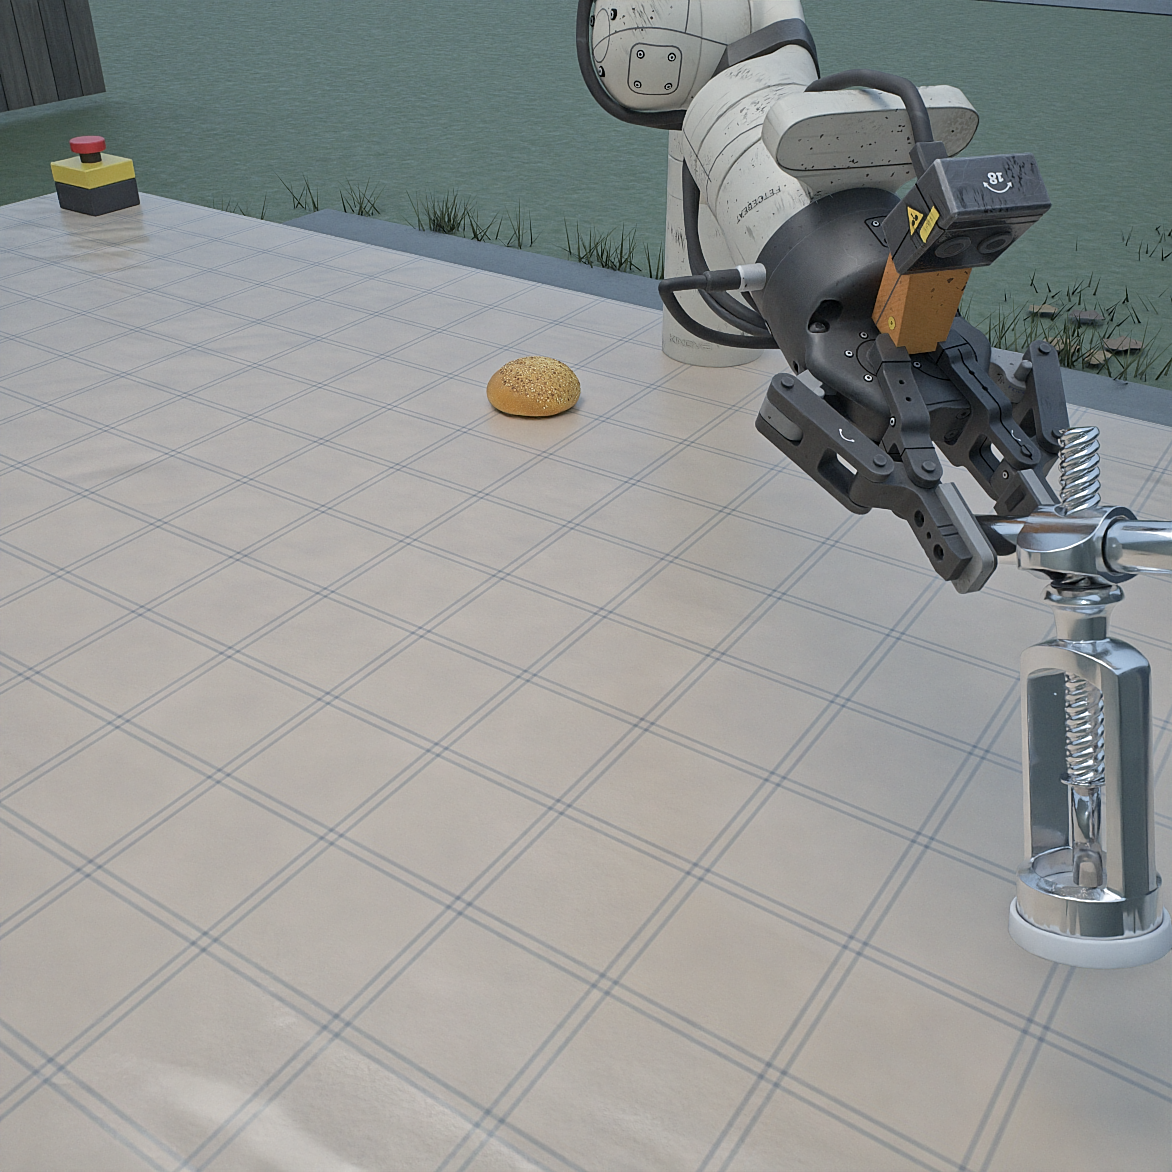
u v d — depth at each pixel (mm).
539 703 689
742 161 545
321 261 1349
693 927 553
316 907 562
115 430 987
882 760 649
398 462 940
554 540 841
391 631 749
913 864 586
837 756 652
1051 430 488
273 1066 492
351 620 759
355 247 1391
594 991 523
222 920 556
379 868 583
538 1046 500
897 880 577
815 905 564
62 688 701
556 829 605
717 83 567
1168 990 524
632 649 733
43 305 1230
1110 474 925
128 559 819
